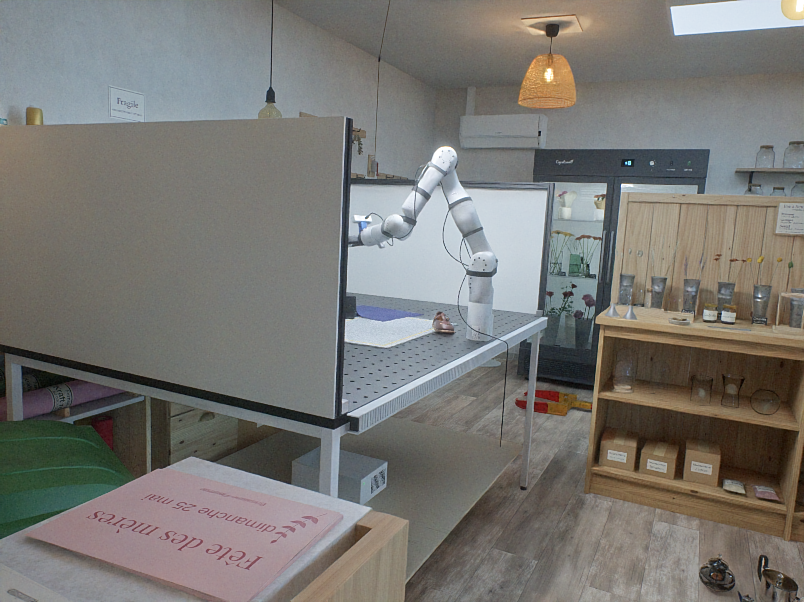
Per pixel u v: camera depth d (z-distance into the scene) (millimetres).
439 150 2290
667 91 5253
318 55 4327
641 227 3335
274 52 3904
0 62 2437
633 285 3383
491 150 5982
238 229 1406
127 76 2962
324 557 508
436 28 4195
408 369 1814
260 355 1414
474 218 2292
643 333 2935
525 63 4993
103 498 560
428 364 1889
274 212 1355
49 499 1150
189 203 1464
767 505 2788
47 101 2624
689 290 3123
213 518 534
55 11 2613
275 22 3882
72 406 2315
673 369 3337
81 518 523
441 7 3773
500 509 2915
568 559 2510
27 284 1774
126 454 2576
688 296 3132
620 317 3007
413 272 3334
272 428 3444
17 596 417
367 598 498
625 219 3355
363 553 500
